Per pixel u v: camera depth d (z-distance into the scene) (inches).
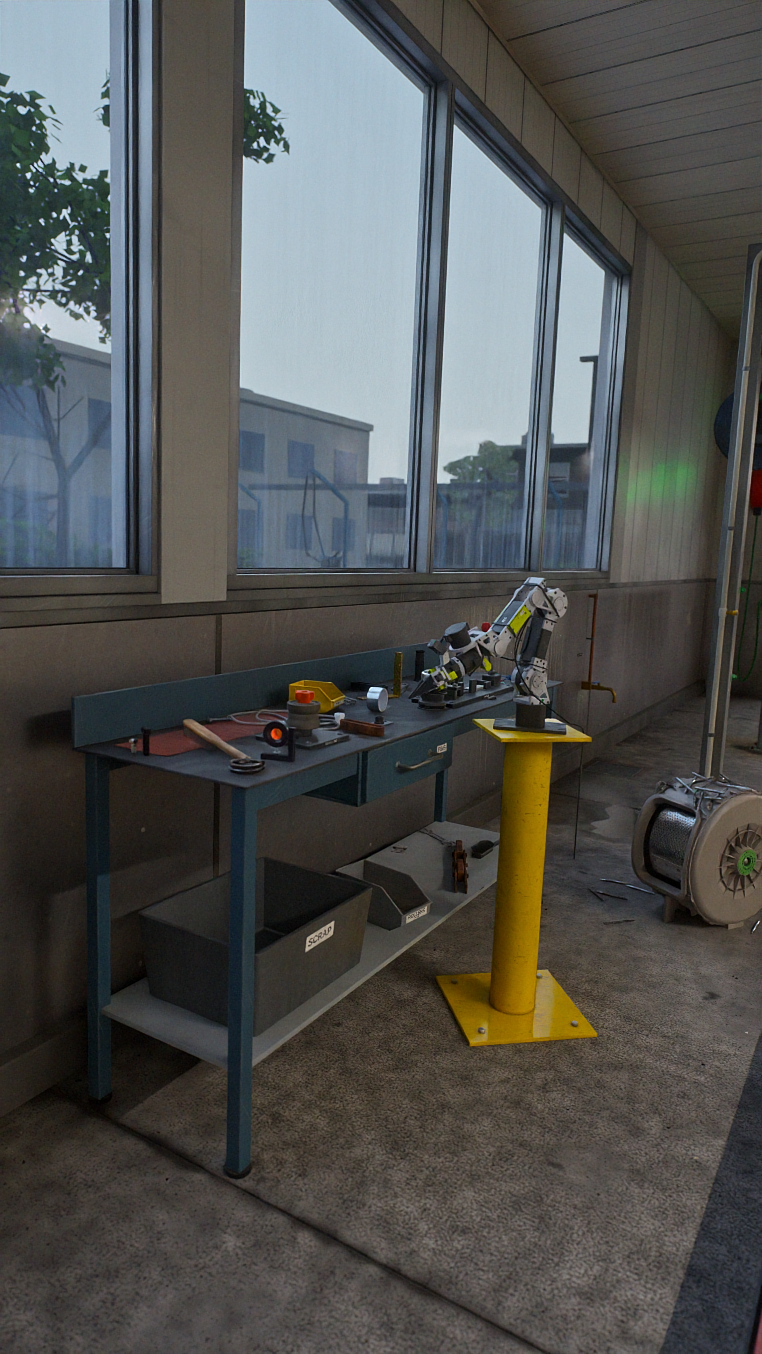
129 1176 74.42
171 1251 66.75
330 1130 81.28
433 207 138.49
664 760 235.94
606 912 133.58
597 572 227.04
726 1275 66.53
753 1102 87.99
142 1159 76.52
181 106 88.84
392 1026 99.37
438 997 106.22
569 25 143.94
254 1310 61.90
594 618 222.17
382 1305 62.71
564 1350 59.73
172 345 91.28
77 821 87.66
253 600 107.58
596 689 223.75
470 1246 68.35
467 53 138.88
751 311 159.19
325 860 128.38
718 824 124.33
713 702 169.73
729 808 125.02
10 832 80.99
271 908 99.54
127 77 86.76
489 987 108.17
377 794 86.83
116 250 92.06
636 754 241.83
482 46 142.89
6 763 79.82
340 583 124.13
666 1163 78.61
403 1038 97.03
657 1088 89.69
